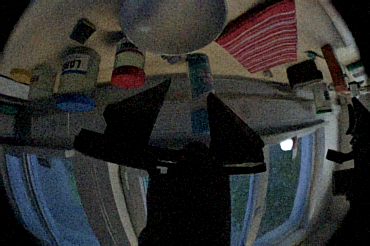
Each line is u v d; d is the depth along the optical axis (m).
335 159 0.099
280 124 0.413
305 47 0.147
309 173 0.544
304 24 0.091
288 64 0.243
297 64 0.229
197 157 0.063
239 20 0.130
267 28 0.129
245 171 0.095
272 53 0.198
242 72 0.339
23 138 0.286
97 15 0.100
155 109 0.060
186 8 0.115
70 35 0.111
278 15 0.092
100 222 0.307
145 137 0.067
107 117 0.054
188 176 0.051
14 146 0.226
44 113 0.323
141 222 0.383
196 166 0.065
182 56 0.255
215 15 0.103
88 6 0.079
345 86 0.082
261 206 0.435
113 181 0.355
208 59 0.252
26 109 0.303
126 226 0.340
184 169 0.070
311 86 0.379
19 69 0.092
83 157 0.333
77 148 0.054
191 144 0.076
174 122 0.332
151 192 0.057
